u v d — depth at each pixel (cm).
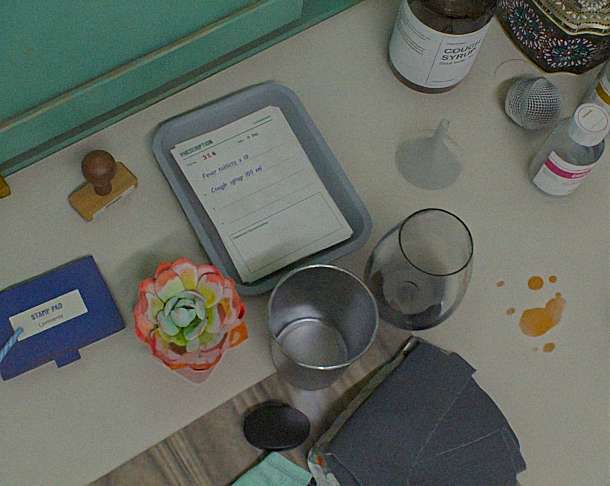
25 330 82.8
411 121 95.8
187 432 81.8
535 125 93.8
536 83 93.2
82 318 83.6
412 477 77.7
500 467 79.1
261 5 90.8
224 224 88.8
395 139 94.8
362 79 97.3
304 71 97.1
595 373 87.0
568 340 88.0
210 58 93.1
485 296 89.1
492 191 93.4
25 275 86.2
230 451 81.4
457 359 84.9
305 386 82.6
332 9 99.1
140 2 81.0
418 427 77.7
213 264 85.7
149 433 81.6
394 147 94.5
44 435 80.8
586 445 84.3
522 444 83.9
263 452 81.6
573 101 98.3
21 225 88.1
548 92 92.5
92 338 83.0
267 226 89.1
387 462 76.4
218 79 95.9
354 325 82.5
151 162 91.7
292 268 88.0
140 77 88.9
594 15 92.5
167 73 90.9
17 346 82.2
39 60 79.7
